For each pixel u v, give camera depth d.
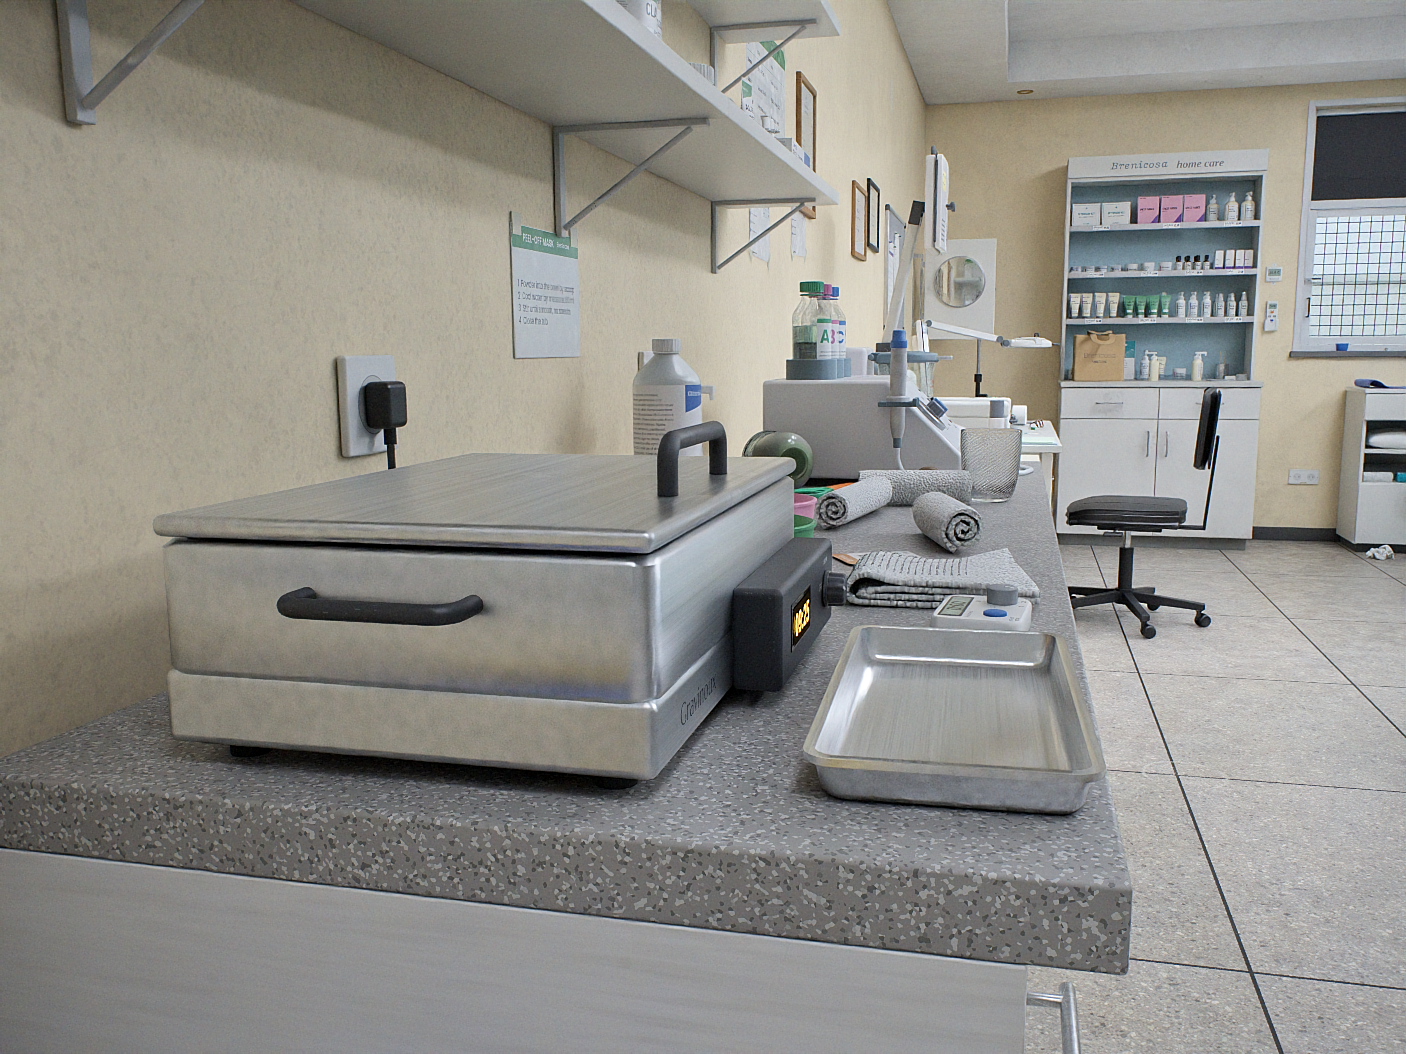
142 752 0.655
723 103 1.353
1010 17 5.785
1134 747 3.299
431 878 0.564
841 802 0.575
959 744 0.653
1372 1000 2.020
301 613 0.564
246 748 0.645
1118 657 4.249
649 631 0.560
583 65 1.122
